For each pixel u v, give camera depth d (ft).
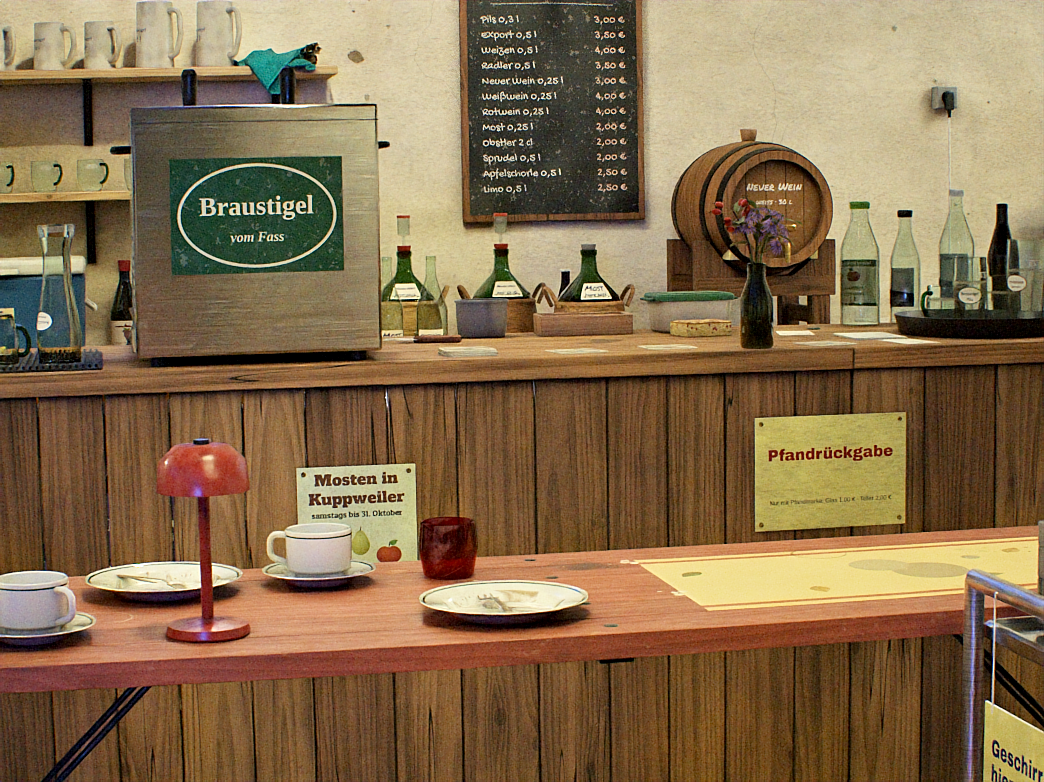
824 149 20.061
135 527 11.557
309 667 6.937
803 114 19.979
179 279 11.533
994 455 12.641
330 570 8.065
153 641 7.107
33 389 11.319
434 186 19.292
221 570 8.155
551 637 7.111
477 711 12.084
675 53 19.656
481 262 19.448
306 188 11.632
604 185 19.538
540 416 11.990
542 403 11.985
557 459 12.036
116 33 17.894
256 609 7.656
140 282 11.489
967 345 12.456
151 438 11.529
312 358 12.079
